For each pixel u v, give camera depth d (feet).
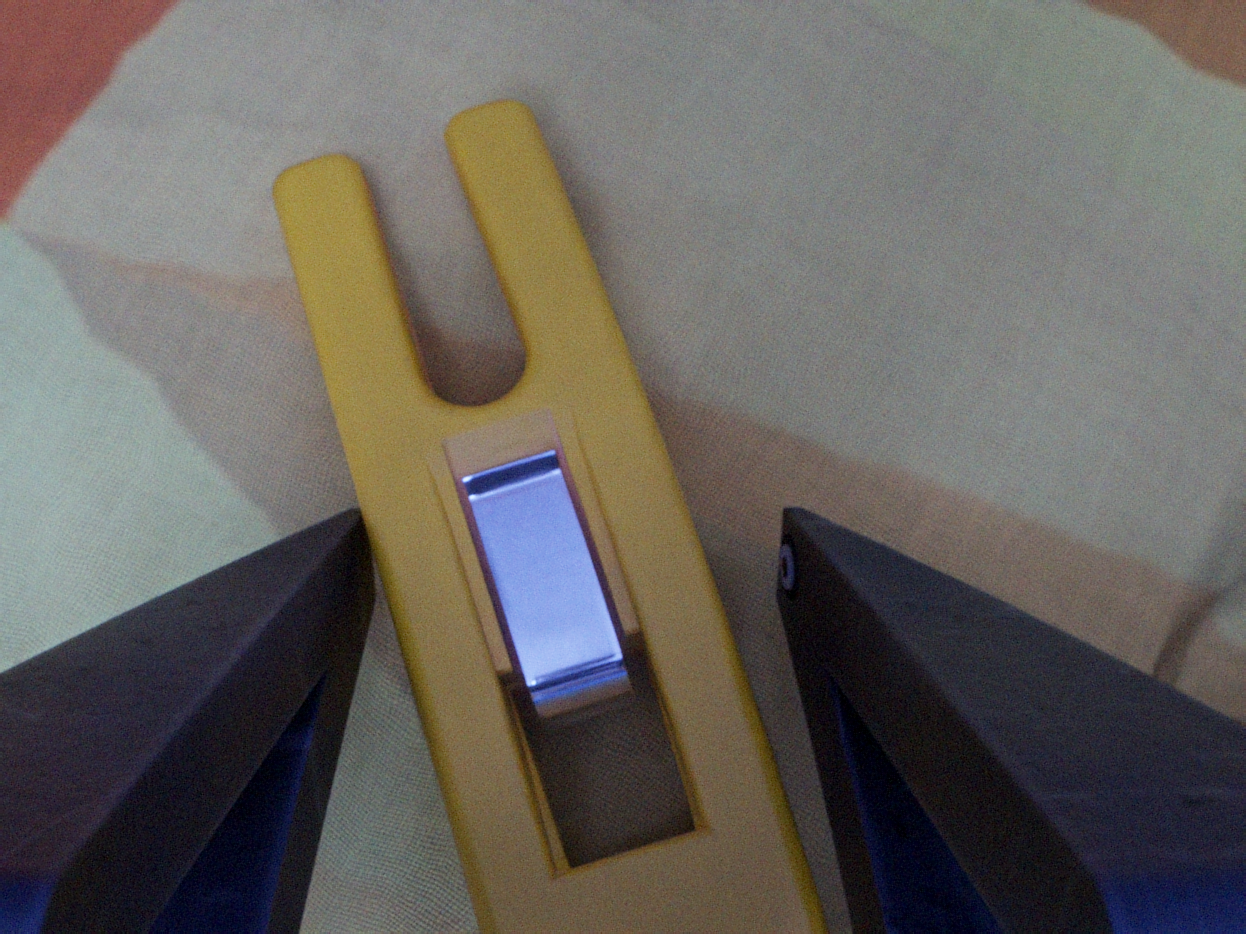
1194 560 0.475
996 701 0.308
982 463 0.477
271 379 0.492
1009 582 0.483
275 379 0.492
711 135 0.465
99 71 0.476
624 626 0.430
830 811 0.428
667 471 0.428
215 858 0.401
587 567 0.433
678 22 0.458
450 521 0.438
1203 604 0.478
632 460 0.428
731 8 0.456
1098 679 0.317
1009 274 0.465
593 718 0.502
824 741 0.427
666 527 0.425
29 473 0.504
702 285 0.475
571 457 0.433
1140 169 0.453
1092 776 0.274
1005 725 0.297
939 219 0.464
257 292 0.486
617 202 0.472
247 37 0.470
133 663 0.341
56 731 0.307
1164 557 0.476
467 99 0.469
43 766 0.292
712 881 0.414
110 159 0.481
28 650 0.514
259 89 0.473
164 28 0.471
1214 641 0.445
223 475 0.499
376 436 0.441
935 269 0.467
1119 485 0.474
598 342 0.433
